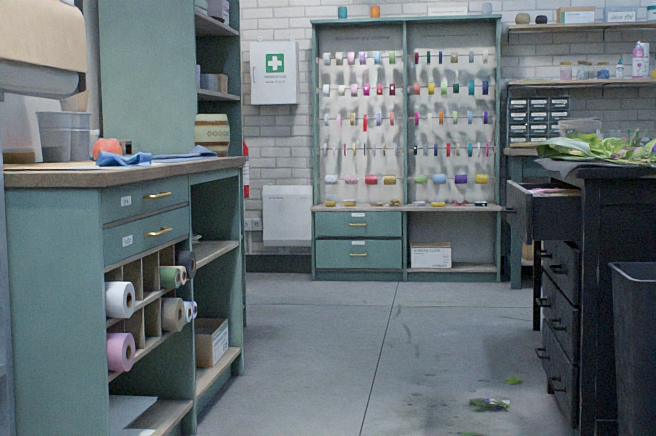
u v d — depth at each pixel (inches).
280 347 155.97
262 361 146.43
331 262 224.69
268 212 236.46
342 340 160.70
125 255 85.58
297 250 240.44
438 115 230.61
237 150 169.61
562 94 226.33
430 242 231.37
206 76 161.91
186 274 104.20
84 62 104.40
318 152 229.75
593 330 96.63
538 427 111.93
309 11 233.52
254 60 230.75
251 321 178.18
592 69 225.66
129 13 136.78
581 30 225.11
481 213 231.70
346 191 235.76
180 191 104.01
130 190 86.98
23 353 81.08
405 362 144.65
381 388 129.99
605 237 95.78
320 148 235.52
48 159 112.61
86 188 78.70
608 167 93.57
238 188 134.89
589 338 96.77
